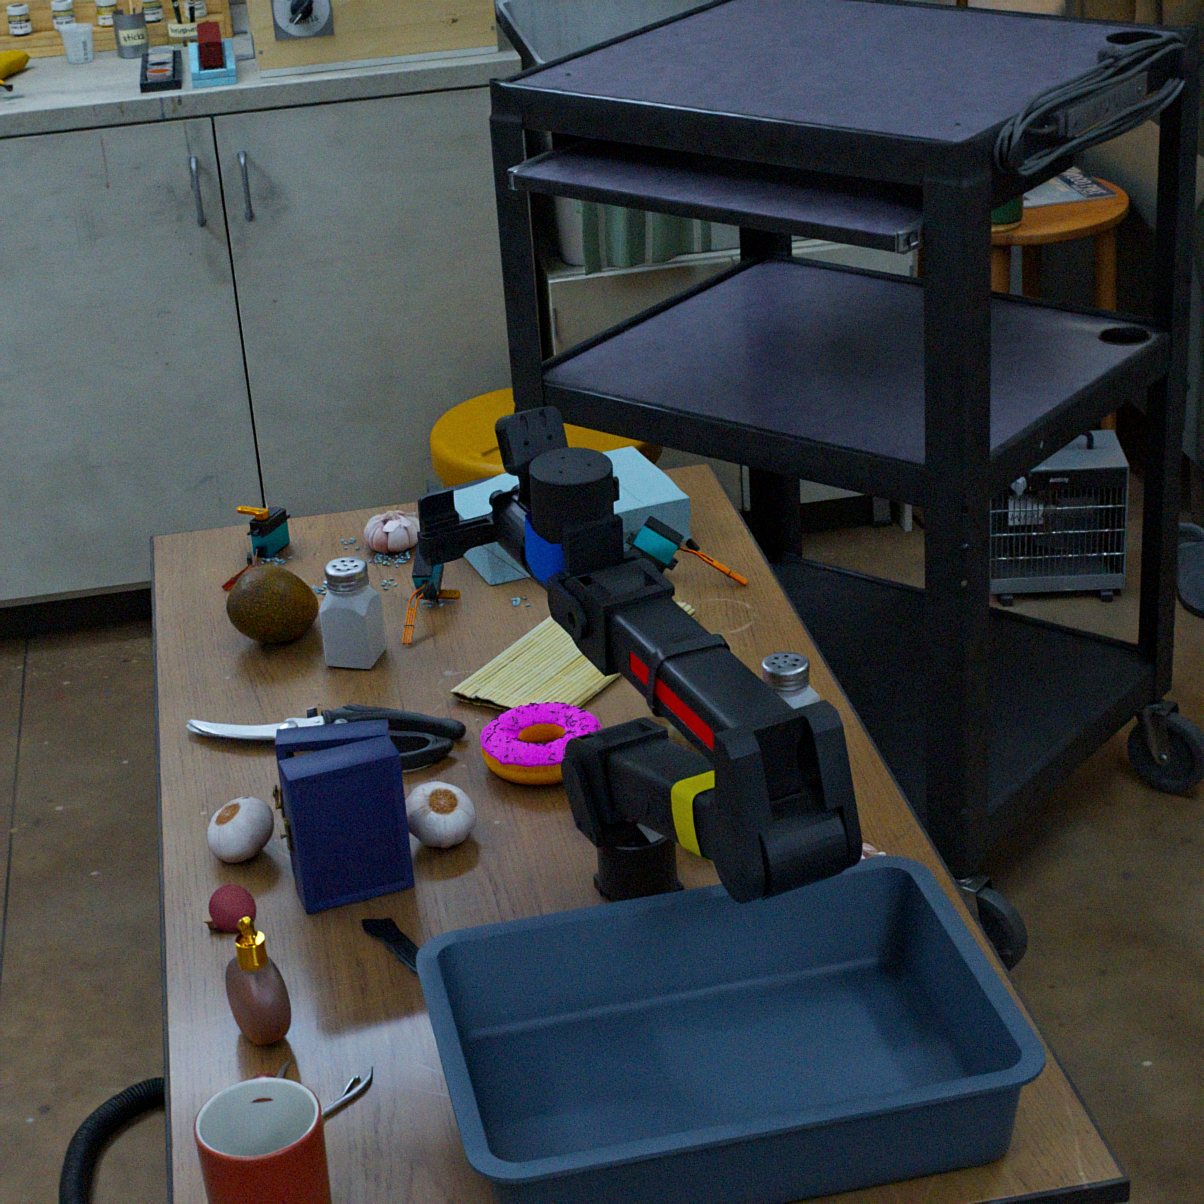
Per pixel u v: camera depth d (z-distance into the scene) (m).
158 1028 2.992
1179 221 2.981
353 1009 1.744
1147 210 3.974
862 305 3.244
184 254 3.716
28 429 3.790
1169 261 3.063
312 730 1.877
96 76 3.743
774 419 2.900
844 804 1.575
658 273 3.865
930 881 1.702
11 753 3.655
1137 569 3.973
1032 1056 1.516
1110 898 3.114
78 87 3.685
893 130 2.613
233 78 3.634
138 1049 2.955
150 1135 2.802
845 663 3.331
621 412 2.979
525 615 2.305
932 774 2.886
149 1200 2.698
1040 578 3.869
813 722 1.562
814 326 3.183
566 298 3.856
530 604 2.326
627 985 1.711
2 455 3.800
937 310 2.622
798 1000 1.712
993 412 2.873
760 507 3.615
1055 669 3.275
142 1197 2.703
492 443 3.586
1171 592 3.229
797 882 1.572
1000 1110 1.519
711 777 1.677
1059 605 3.874
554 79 2.918
